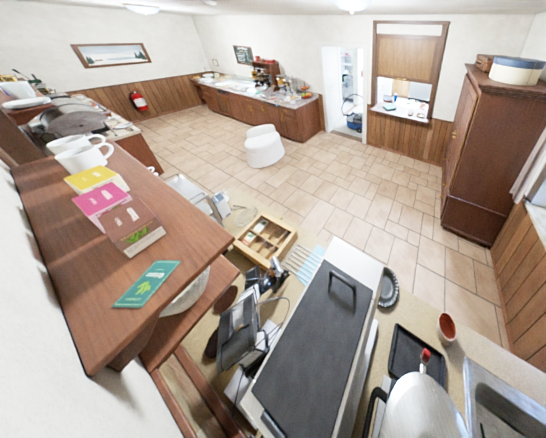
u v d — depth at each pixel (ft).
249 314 1.820
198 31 14.831
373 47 8.591
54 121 5.581
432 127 8.949
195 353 2.311
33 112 5.393
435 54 7.573
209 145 10.566
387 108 9.499
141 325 1.072
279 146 9.640
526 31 6.160
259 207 4.235
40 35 9.176
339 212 6.951
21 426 0.562
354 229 6.373
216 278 1.998
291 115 10.174
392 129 10.036
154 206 1.759
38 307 0.972
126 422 0.916
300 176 8.591
